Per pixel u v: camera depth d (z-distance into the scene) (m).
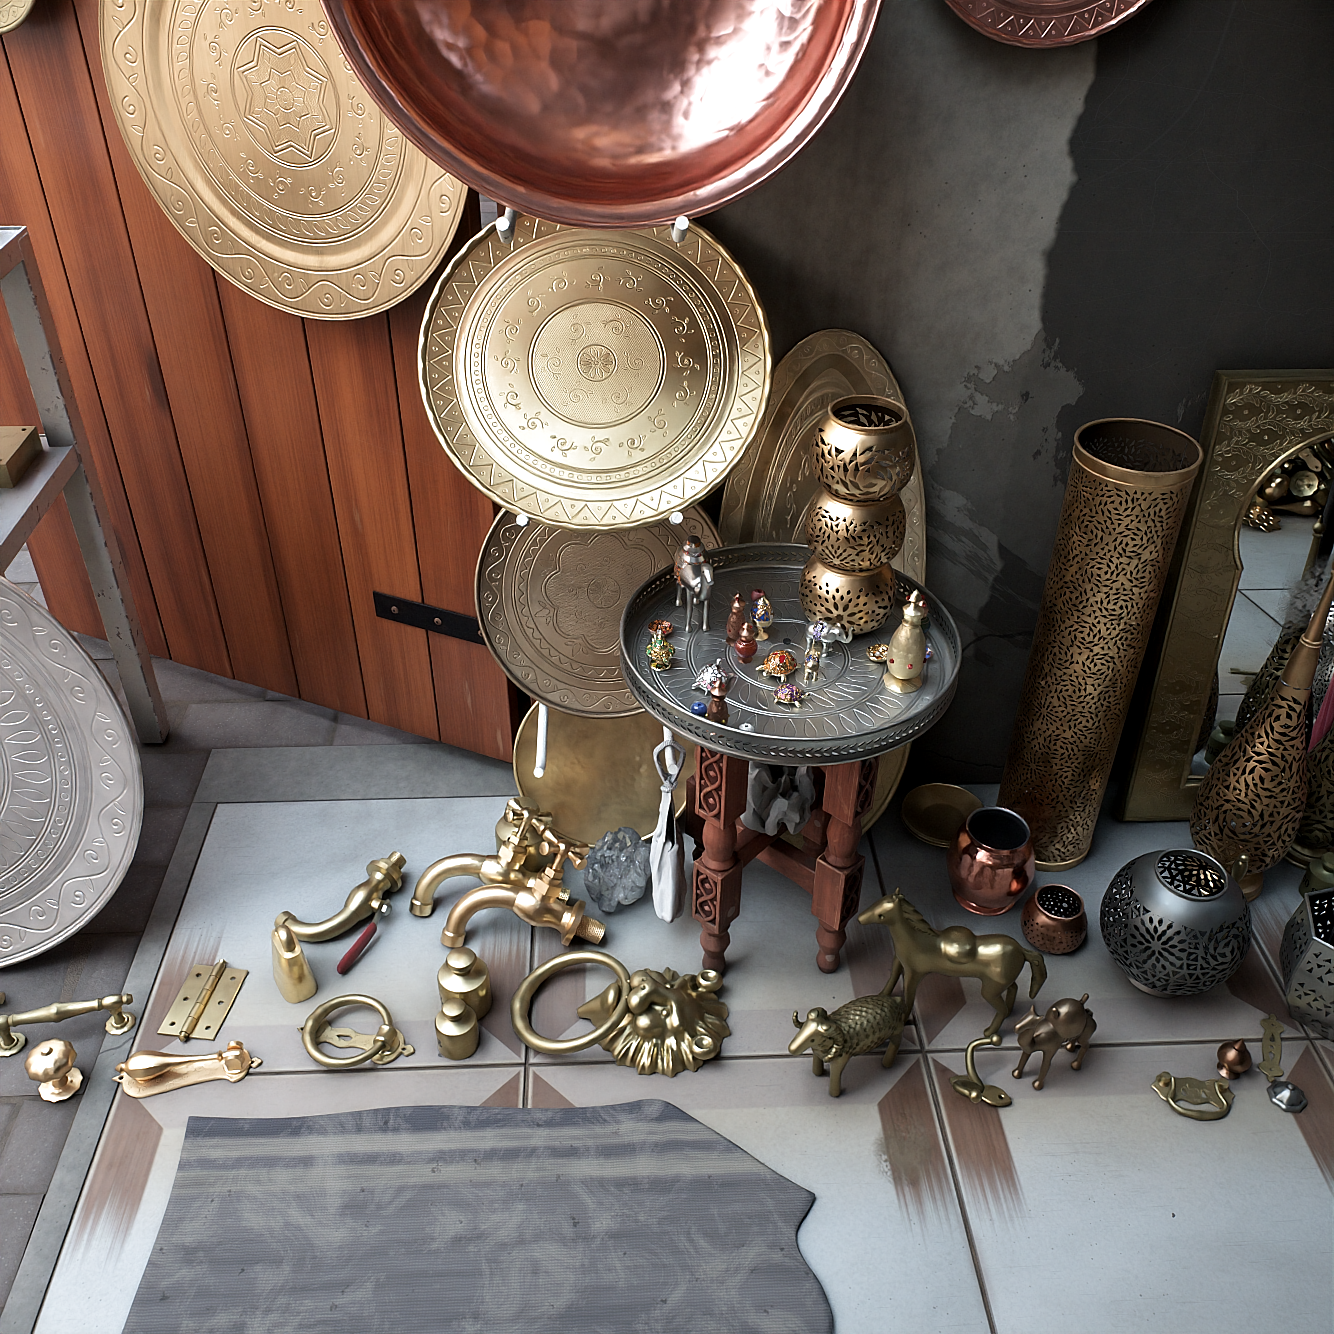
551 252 1.144
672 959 1.379
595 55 1.009
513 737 1.578
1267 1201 1.156
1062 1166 1.183
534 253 1.143
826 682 1.140
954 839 1.423
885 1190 1.162
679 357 1.134
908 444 1.086
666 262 1.146
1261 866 1.401
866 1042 1.205
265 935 1.402
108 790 1.279
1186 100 1.137
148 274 1.399
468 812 1.564
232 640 1.692
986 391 1.295
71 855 1.314
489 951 1.386
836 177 1.162
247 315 1.374
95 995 1.335
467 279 1.134
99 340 1.485
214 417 1.478
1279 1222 1.140
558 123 1.002
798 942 1.399
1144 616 1.285
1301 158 1.171
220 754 1.648
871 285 1.224
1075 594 1.282
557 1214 1.136
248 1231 1.121
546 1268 1.096
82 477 1.433
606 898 1.450
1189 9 1.093
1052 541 1.405
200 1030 1.295
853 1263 1.107
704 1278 1.090
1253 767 1.450
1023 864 1.385
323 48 1.135
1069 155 1.160
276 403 1.427
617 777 1.498
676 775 1.310
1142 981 1.301
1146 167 1.170
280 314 1.355
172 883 1.463
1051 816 1.564
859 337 1.252
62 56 1.285
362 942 1.370
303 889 1.458
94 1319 1.063
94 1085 1.245
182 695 1.751
